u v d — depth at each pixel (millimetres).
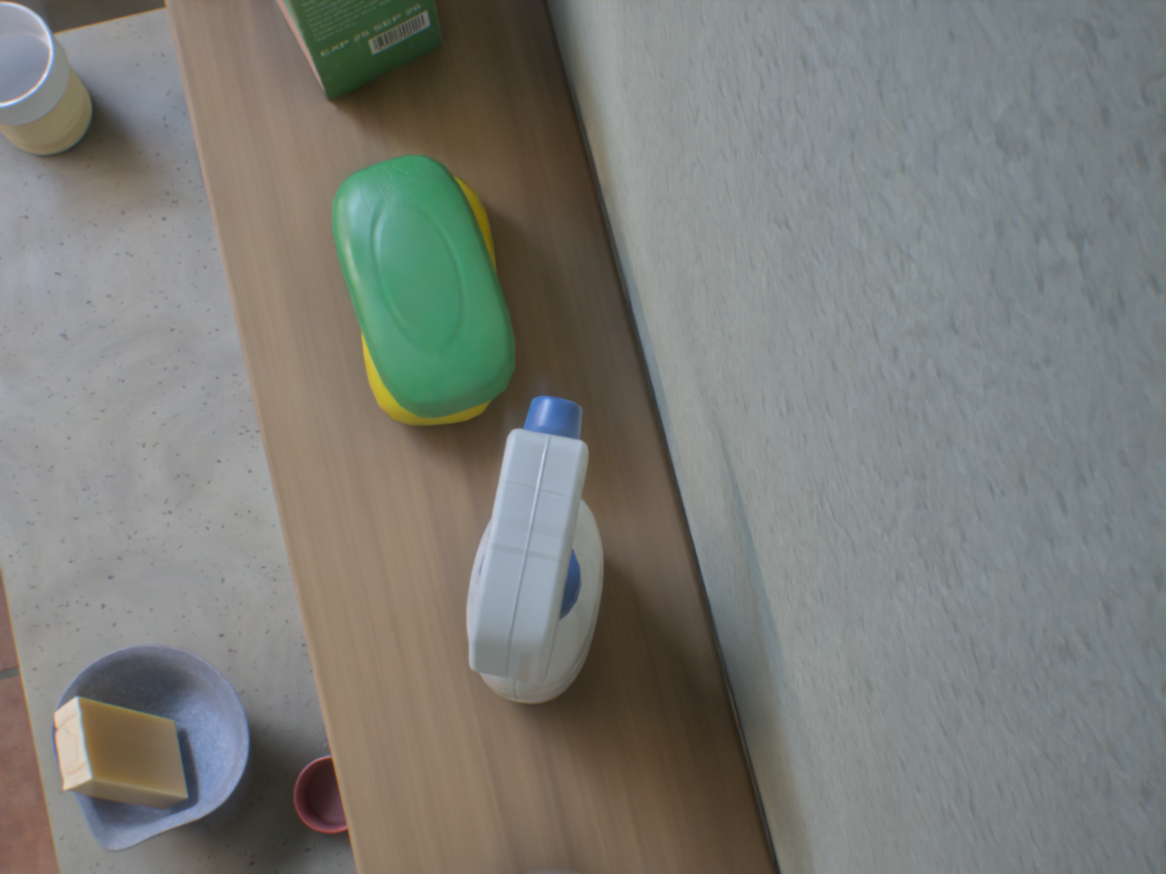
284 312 775
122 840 1213
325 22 715
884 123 263
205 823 1293
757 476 502
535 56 796
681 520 760
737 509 570
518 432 544
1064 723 246
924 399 280
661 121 520
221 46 797
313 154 788
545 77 794
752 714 689
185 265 1368
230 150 788
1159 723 205
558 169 787
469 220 716
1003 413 238
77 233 1372
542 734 743
